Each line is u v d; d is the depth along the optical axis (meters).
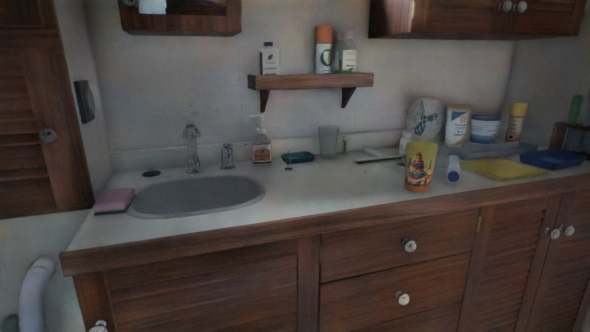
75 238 0.659
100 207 0.754
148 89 1.031
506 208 0.928
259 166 1.116
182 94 1.065
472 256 0.945
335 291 0.827
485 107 1.459
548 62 1.285
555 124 1.216
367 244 0.813
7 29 0.668
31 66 0.684
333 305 0.838
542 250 1.037
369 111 1.289
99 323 0.657
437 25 0.996
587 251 1.124
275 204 0.808
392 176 1.000
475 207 0.856
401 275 0.880
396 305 0.909
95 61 0.967
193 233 0.644
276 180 0.977
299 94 1.183
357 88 1.245
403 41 1.245
